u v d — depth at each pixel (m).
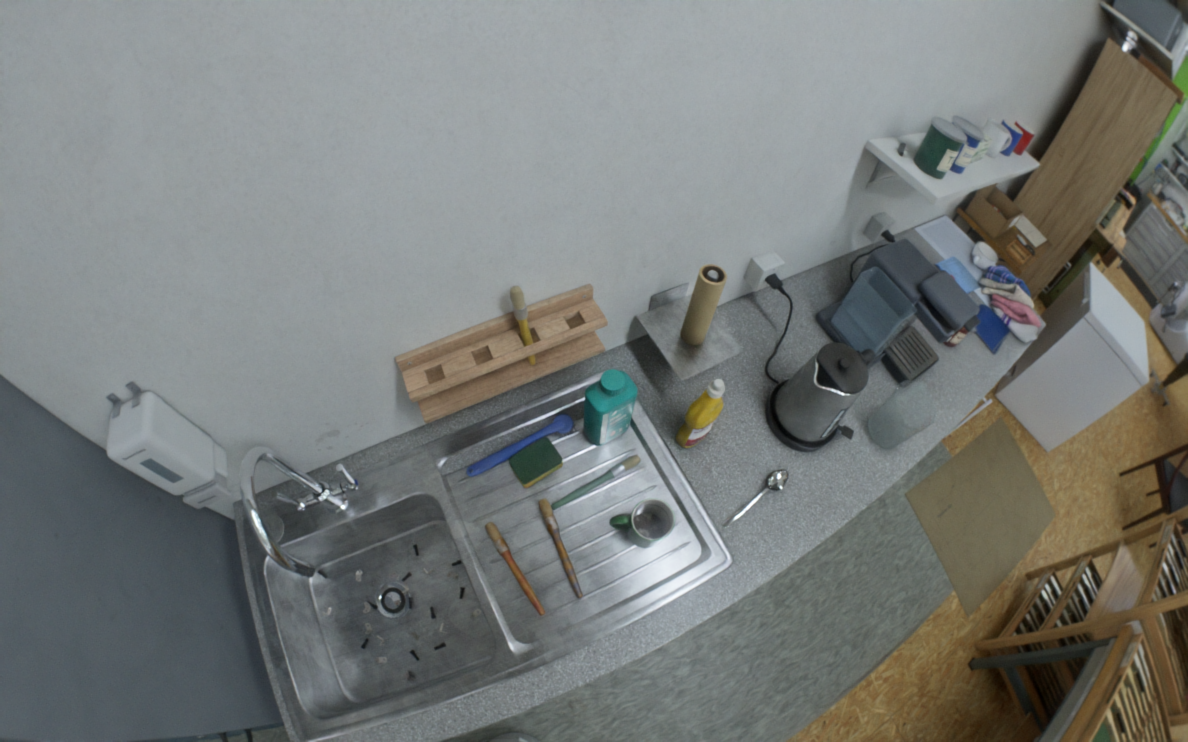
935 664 1.347
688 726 1.316
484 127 0.517
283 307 0.569
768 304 1.183
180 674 0.478
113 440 0.460
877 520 1.723
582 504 0.898
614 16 0.460
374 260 0.594
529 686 0.701
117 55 0.223
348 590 0.921
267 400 0.685
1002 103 1.007
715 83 0.604
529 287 0.795
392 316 0.693
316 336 0.642
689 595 0.796
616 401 0.829
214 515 0.825
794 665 1.420
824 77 0.671
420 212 0.572
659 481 0.926
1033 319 1.106
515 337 0.826
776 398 0.987
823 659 1.423
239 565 0.837
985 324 1.172
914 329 1.108
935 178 0.811
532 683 0.704
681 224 0.845
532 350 0.812
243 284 0.505
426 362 0.794
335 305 0.618
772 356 1.085
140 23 0.218
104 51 0.211
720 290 0.832
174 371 0.531
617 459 0.950
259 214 0.450
